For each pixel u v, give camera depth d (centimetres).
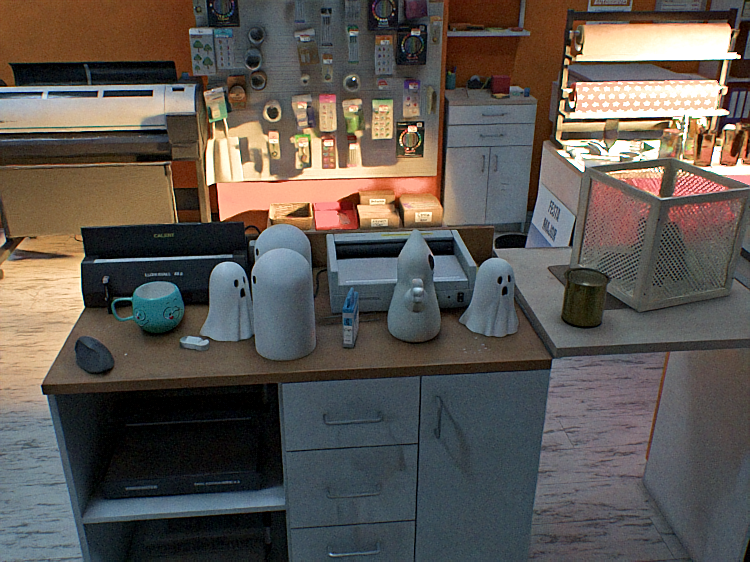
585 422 302.1
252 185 466.2
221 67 411.7
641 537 244.3
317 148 457.1
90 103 397.9
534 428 180.0
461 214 483.2
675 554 237.6
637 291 185.2
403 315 175.2
